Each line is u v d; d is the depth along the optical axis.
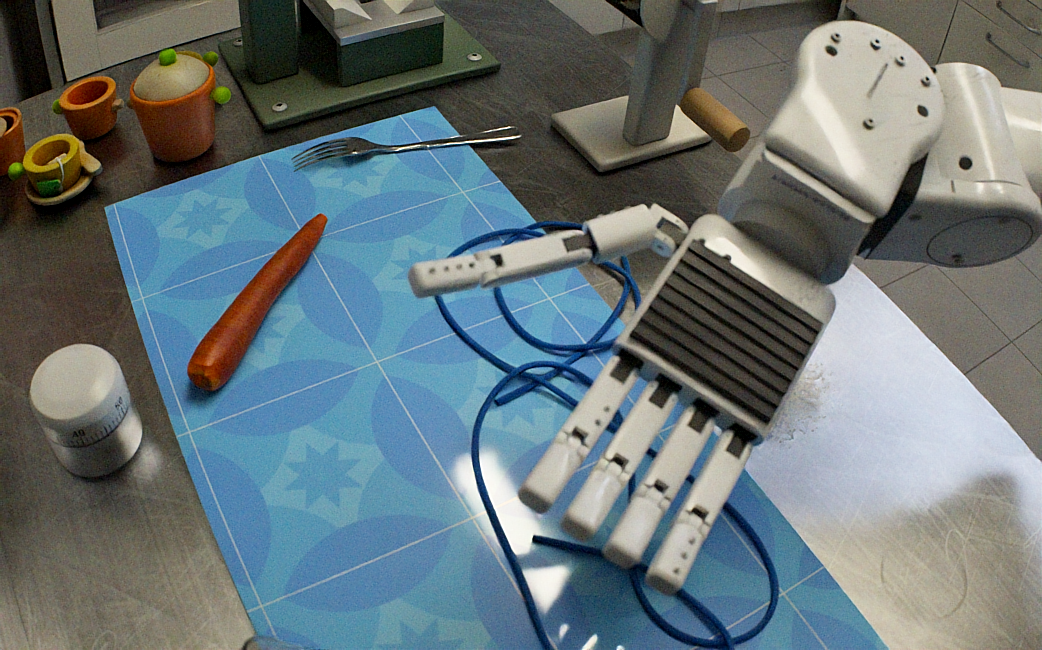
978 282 2.033
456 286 0.382
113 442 0.473
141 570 0.449
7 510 0.460
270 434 0.516
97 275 0.597
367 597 0.451
